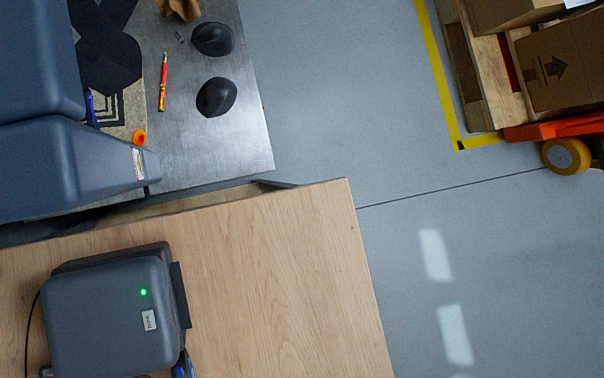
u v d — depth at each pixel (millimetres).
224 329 702
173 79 843
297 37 1673
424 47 1670
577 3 1247
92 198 276
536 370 1554
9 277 709
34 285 708
